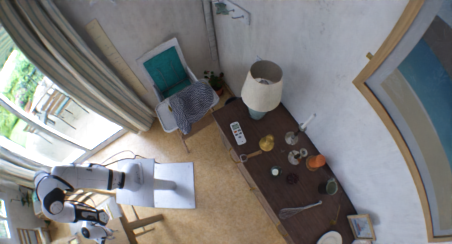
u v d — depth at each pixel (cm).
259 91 66.5
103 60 98.8
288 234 70.2
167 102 110.3
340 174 76.6
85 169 48.9
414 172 27.5
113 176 59.7
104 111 121.0
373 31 29.3
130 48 108.0
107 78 105.4
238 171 164.4
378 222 51.1
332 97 60.9
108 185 55.8
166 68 125.0
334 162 78.4
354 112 52.3
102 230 56.5
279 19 64.1
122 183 72.1
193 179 160.9
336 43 45.2
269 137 84.7
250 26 88.5
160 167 166.8
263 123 98.4
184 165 167.5
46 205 22.8
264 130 96.4
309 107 79.9
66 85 73.8
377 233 51.9
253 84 65.9
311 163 81.5
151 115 185.5
